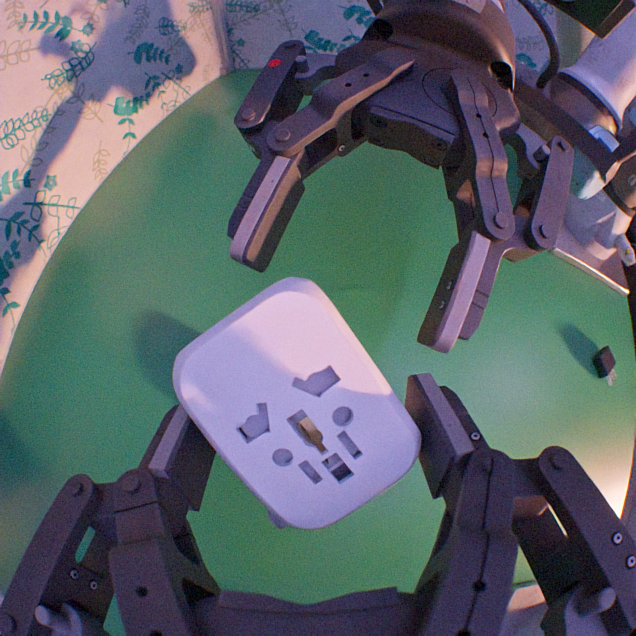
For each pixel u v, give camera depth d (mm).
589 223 229
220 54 425
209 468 80
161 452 62
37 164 196
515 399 200
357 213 276
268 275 249
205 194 293
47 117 175
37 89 135
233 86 428
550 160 69
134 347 223
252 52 430
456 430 62
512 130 76
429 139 82
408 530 164
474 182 75
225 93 414
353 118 95
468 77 67
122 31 192
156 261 258
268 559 156
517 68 115
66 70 157
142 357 219
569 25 77
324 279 246
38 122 166
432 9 56
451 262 88
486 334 224
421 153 92
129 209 292
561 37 103
